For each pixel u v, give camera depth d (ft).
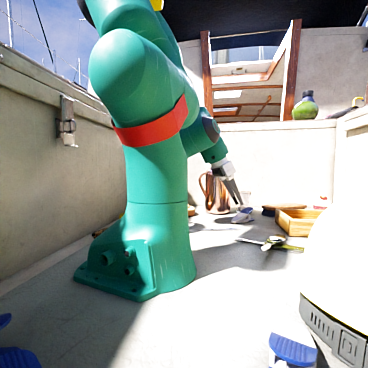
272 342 0.596
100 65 0.832
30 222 1.401
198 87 5.421
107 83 0.849
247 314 0.907
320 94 4.935
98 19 1.140
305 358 0.543
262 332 0.808
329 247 0.790
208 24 6.880
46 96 1.453
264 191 3.302
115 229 1.176
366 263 0.672
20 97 1.325
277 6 6.114
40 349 0.740
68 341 0.773
